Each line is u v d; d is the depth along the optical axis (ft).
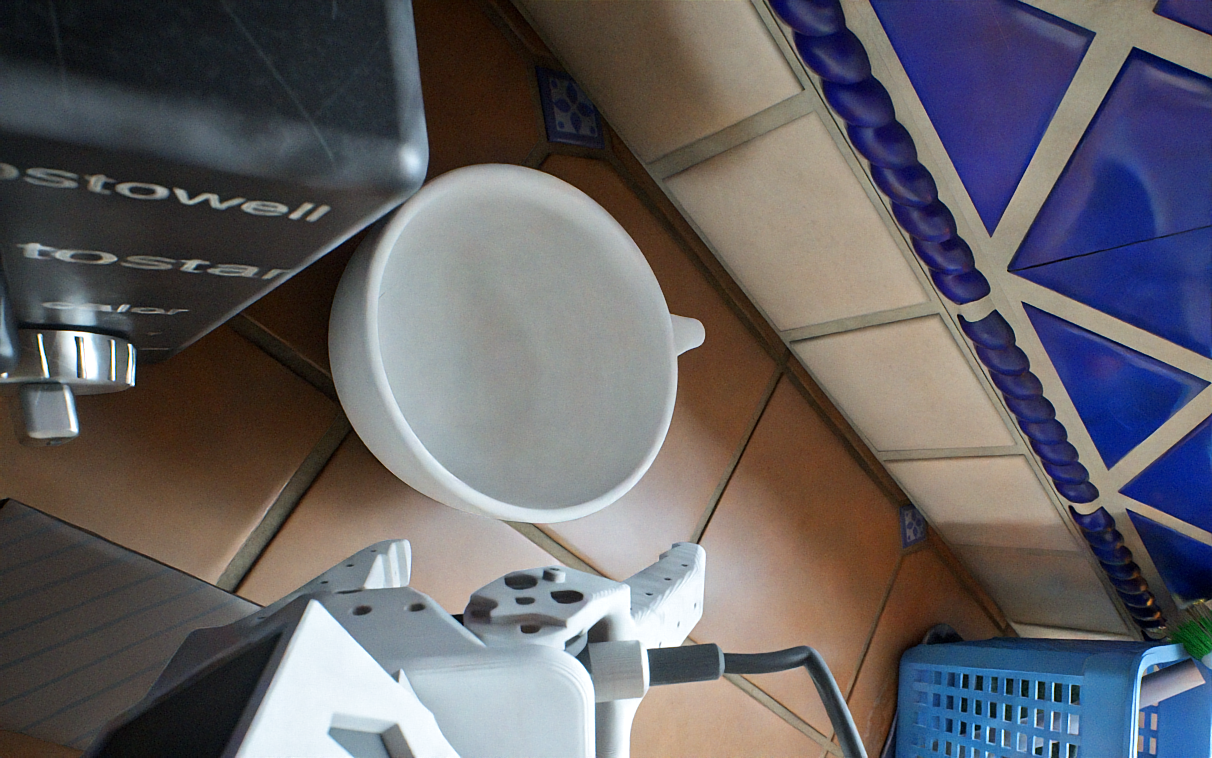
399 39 0.329
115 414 0.796
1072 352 1.206
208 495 0.856
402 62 0.331
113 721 0.318
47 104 0.255
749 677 1.478
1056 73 0.861
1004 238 1.084
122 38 0.264
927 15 0.860
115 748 0.292
